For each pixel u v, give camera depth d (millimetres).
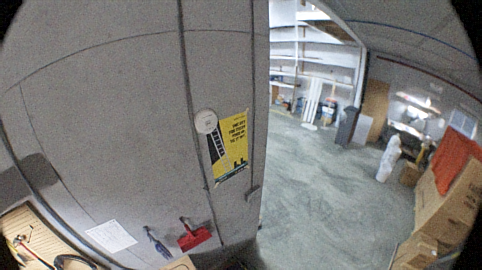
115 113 463
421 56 1411
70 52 267
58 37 209
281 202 2539
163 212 769
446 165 935
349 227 1857
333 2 957
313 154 3690
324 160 3443
